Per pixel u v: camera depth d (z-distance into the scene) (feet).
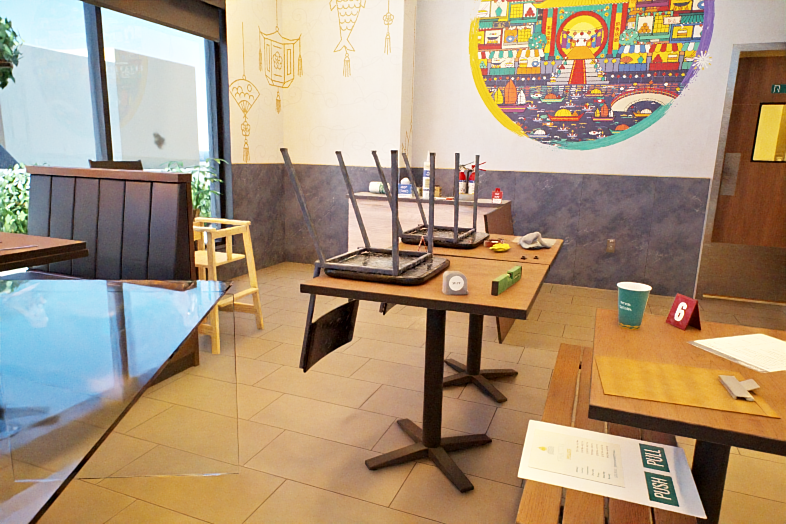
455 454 7.192
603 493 4.041
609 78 15.462
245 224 11.267
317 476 6.622
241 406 8.359
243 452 7.100
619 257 16.179
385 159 17.205
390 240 14.582
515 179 16.898
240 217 16.608
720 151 14.739
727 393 3.748
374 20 16.533
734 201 15.273
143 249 9.371
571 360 6.673
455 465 6.695
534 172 16.649
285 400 8.597
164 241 9.198
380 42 16.586
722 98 14.552
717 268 15.722
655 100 15.136
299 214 18.703
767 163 14.831
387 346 11.111
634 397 3.640
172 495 6.193
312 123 17.935
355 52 16.941
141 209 9.363
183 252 9.297
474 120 17.080
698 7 14.391
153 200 9.260
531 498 3.963
